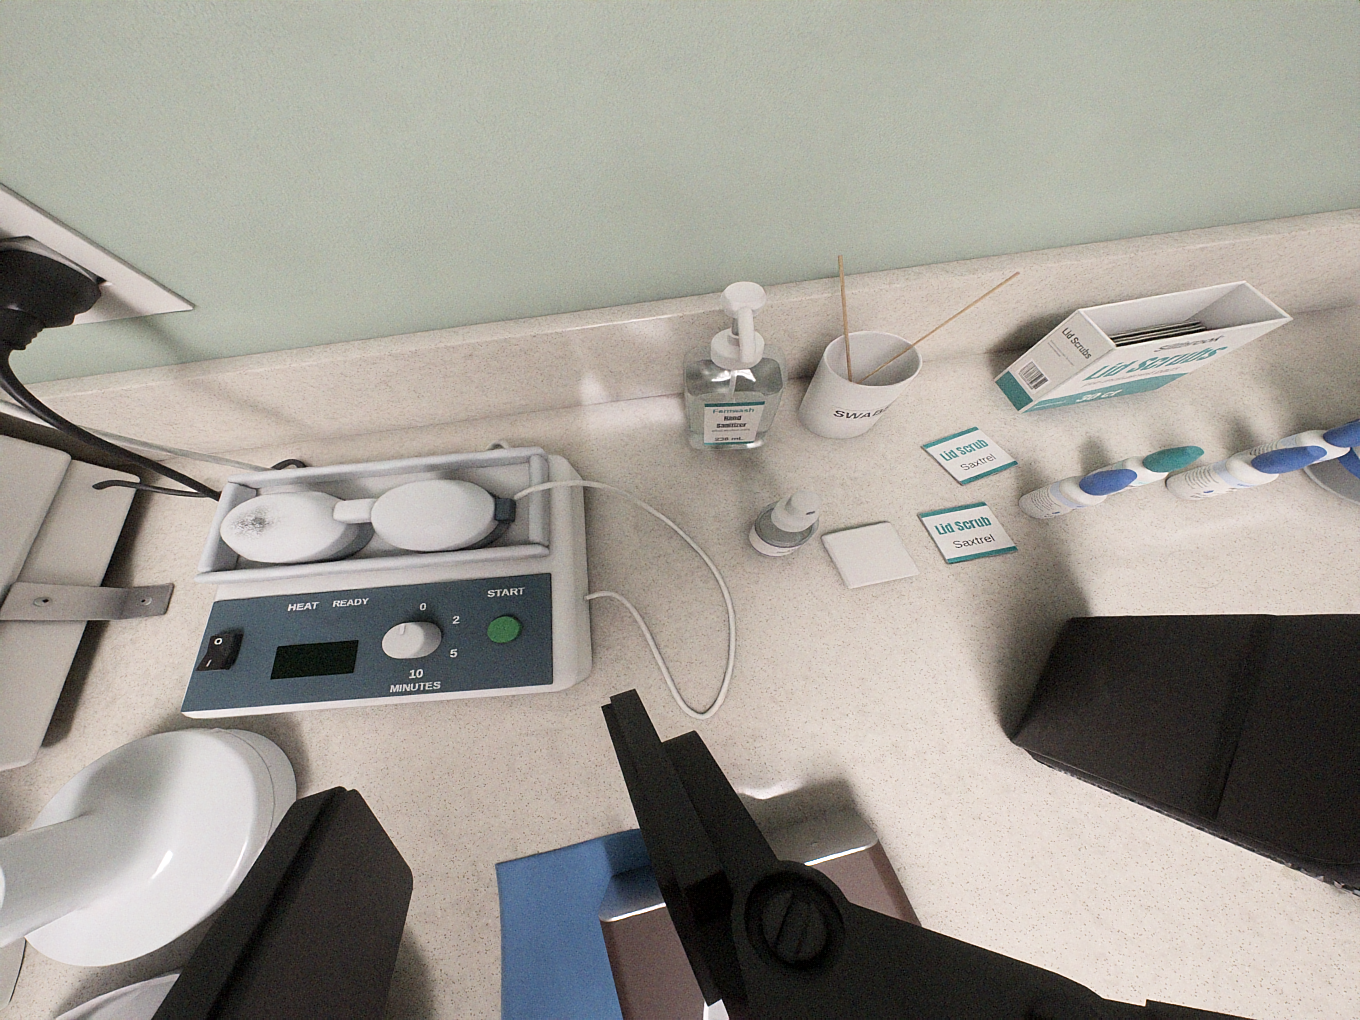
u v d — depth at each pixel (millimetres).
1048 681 249
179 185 187
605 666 283
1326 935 210
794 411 356
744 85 176
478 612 242
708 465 340
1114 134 214
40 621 283
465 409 355
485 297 267
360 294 254
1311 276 316
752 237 247
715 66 169
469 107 172
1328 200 271
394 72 160
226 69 153
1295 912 214
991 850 231
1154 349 269
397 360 287
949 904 223
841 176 218
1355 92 208
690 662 280
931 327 321
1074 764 201
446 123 177
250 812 233
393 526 227
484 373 312
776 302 276
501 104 173
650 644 283
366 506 241
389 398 328
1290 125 220
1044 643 271
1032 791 241
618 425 361
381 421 358
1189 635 194
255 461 371
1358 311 360
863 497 320
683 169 206
